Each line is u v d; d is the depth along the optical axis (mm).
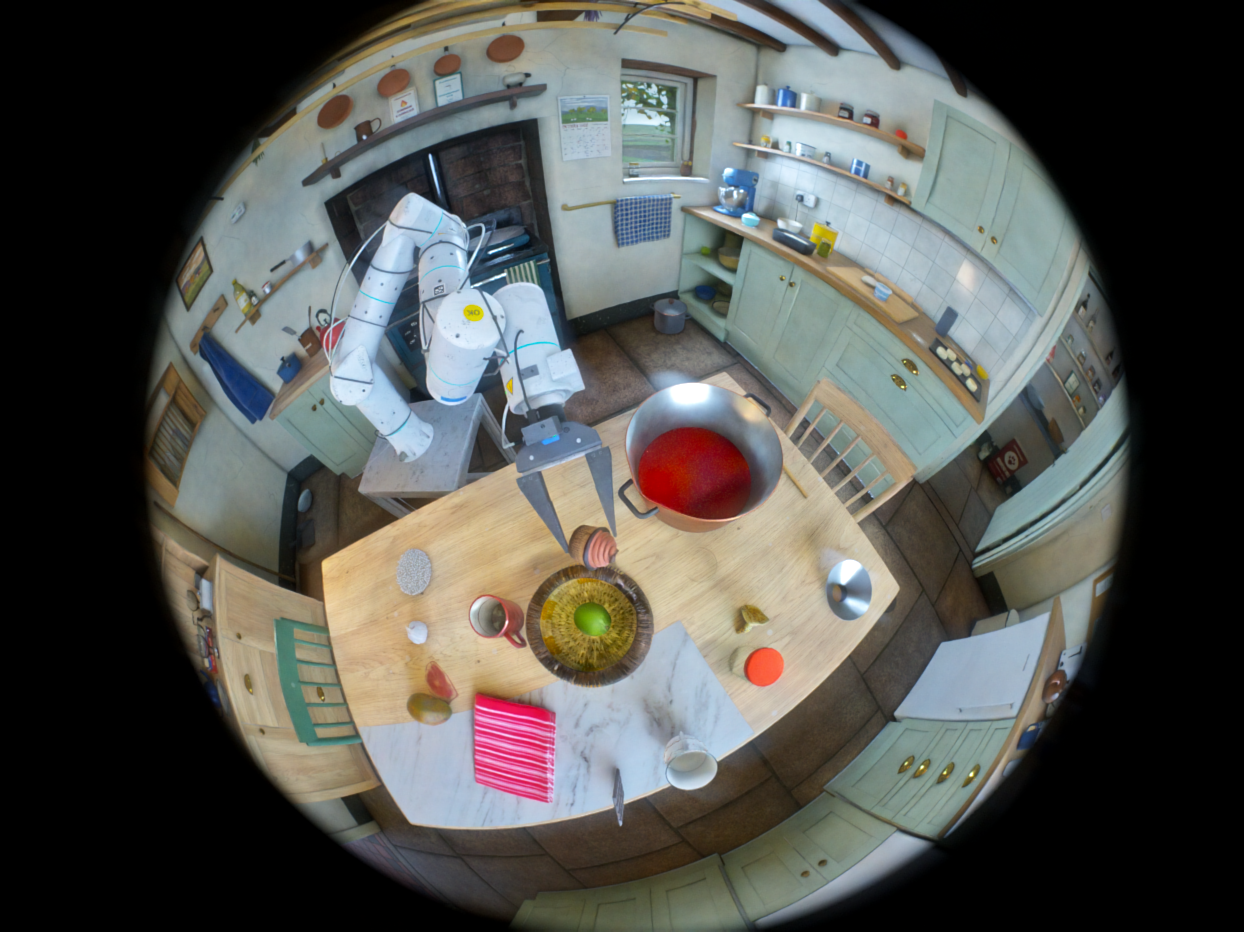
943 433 854
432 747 304
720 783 691
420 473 757
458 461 782
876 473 1305
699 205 1712
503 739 345
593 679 369
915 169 573
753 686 422
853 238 1215
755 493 590
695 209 1616
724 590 534
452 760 296
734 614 507
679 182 1501
